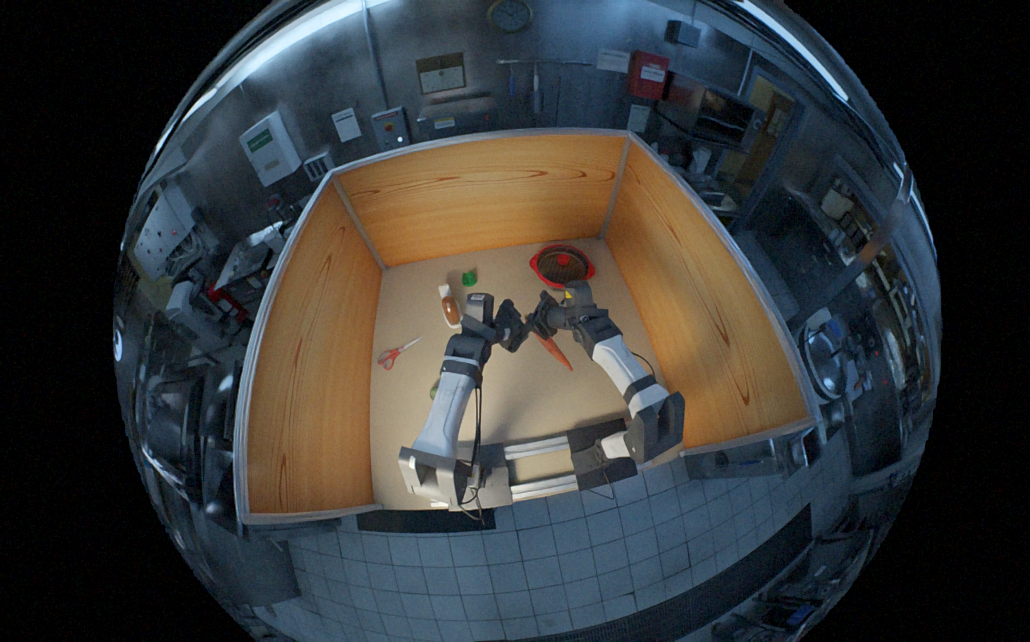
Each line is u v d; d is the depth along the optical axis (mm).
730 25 616
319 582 1012
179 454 556
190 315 1296
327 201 700
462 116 1060
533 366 956
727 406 594
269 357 429
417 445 364
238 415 301
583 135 795
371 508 660
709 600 983
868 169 830
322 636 675
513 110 1353
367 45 745
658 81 1134
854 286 1341
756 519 1258
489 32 875
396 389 907
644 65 1042
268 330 436
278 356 461
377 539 1289
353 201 835
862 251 367
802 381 341
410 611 1032
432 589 1147
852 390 827
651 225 845
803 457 657
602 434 795
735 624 673
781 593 633
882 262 2402
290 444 435
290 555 1070
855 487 1006
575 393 908
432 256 1197
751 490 1385
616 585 1168
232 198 1121
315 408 566
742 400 536
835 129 1012
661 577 1161
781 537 1117
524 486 726
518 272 1161
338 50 693
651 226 847
